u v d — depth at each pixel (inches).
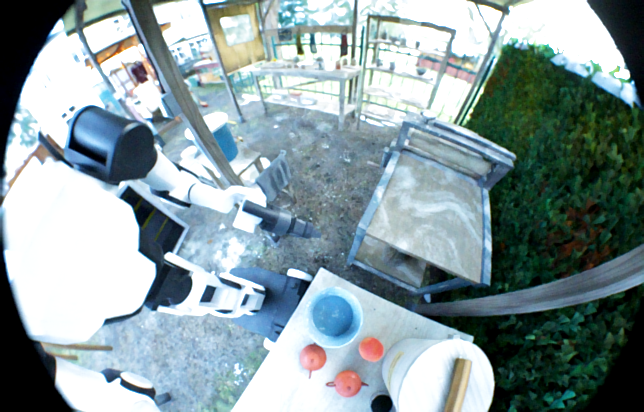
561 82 16.65
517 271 22.20
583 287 6.48
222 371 34.99
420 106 70.90
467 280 22.11
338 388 15.00
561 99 16.34
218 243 58.72
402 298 47.78
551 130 19.77
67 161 5.20
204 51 149.43
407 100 73.23
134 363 30.20
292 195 63.32
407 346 15.56
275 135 97.61
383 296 48.48
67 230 3.64
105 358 27.22
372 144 90.53
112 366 26.56
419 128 29.51
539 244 23.69
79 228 4.19
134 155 7.88
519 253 23.09
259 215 16.96
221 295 23.85
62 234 3.40
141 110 94.59
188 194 17.31
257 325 38.51
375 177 76.42
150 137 8.79
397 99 74.33
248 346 40.00
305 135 96.39
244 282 30.05
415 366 10.87
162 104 14.81
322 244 58.81
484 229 25.49
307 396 15.50
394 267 45.83
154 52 10.72
